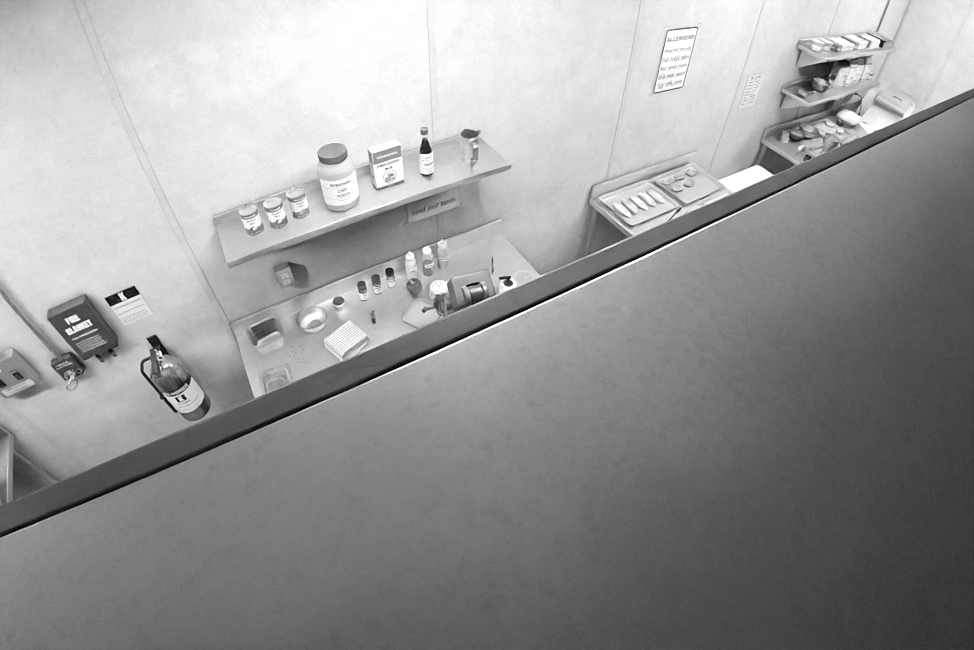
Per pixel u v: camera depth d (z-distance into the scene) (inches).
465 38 77.35
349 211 78.39
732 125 135.34
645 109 111.49
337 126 77.29
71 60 49.81
